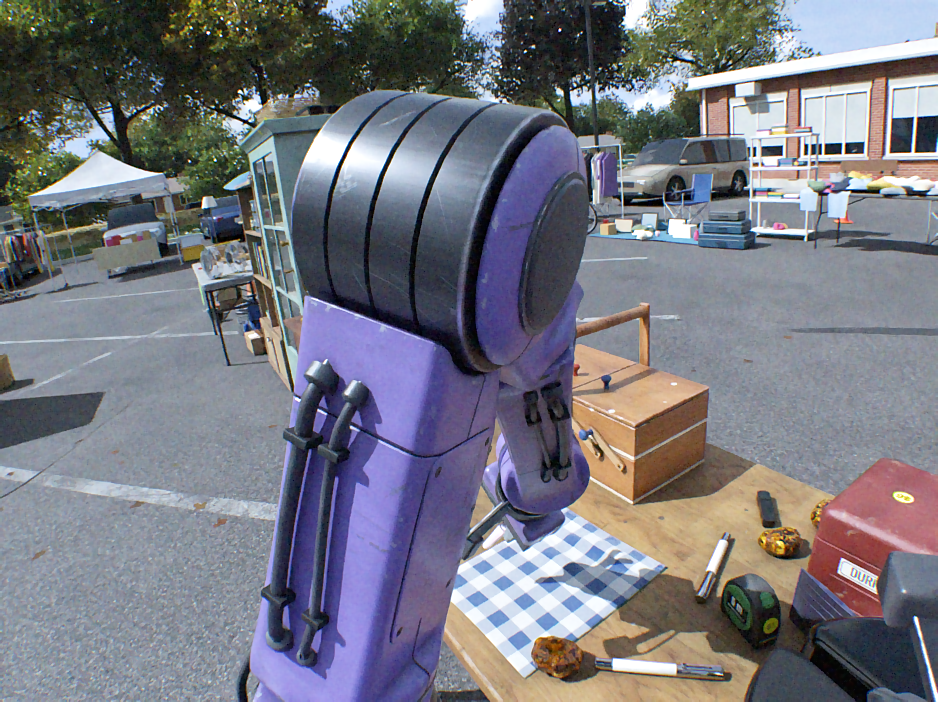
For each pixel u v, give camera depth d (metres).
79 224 47.590
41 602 1.646
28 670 1.356
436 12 29.853
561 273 0.176
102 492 2.381
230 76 24.912
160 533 2.037
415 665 0.222
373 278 0.161
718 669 0.492
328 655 0.194
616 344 3.679
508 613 0.626
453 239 0.142
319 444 0.184
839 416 2.343
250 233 3.359
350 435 0.178
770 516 0.709
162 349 4.890
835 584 0.521
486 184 0.139
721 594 0.605
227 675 1.355
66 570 1.818
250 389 3.585
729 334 3.615
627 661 0.523
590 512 0.803
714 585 0.621
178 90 27.260
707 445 0.942
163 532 2.043
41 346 5.707
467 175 0.141
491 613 0.629
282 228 2.021
